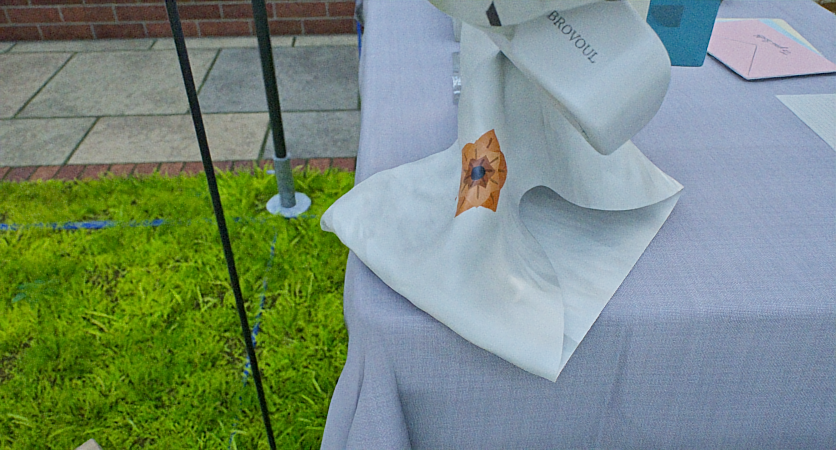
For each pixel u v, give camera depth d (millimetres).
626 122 318
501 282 419
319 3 2771
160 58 2664
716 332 435
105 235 1686
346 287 634
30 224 1731
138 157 2034
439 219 466
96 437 1210
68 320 1464
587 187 453
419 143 602
